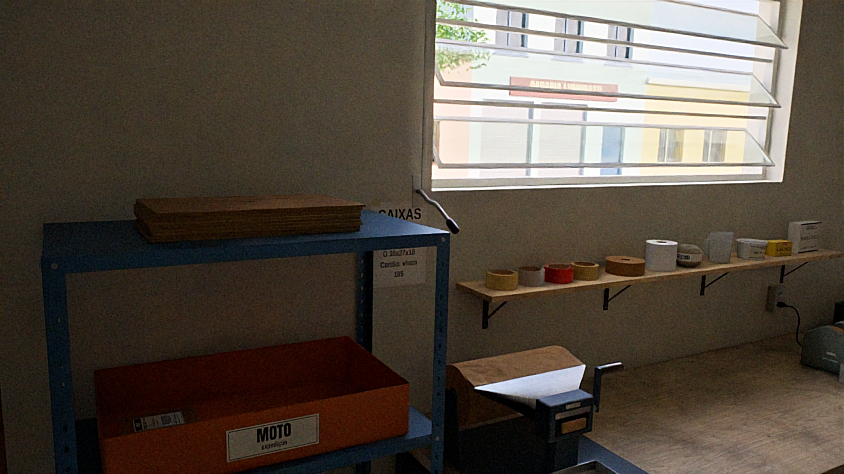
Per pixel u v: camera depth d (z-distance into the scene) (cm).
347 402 146.1
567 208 228.4
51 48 145.8
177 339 169.2
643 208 247.2
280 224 139.0
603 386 235.9
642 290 253.9
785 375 251.5
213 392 171.4
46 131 147.8
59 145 149.4
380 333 198.8
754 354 275.3
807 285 310.4
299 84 174.8
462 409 174.7
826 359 255.2
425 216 200.2
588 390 231.9
